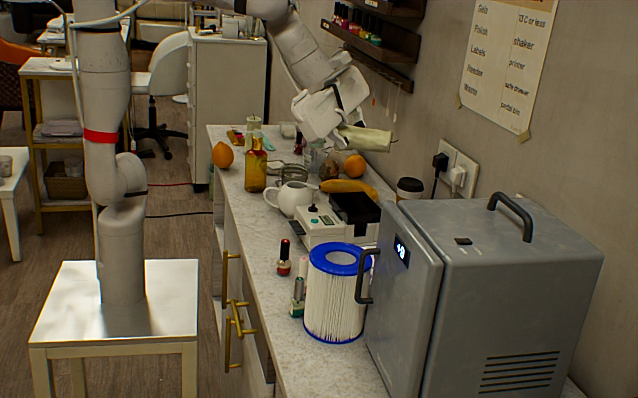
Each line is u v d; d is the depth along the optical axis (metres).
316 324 0.966
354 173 1.643
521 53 1.047
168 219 3.069
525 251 0.752
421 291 0.733
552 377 0.836
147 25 5.150
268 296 1.078
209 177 3.300
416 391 0.783
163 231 2.942
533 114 1.022
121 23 3.930
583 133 0.905
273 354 0.940
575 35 0.916
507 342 0.786
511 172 1.090
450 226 0.801
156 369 2.016
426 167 1.428
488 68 1.151
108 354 1.171
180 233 2.938
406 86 1.497
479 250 0.743
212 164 3.284
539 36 0.998
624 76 0.824
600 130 0.871
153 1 5.503
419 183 1.390
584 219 0.908
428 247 0.739
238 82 3.207
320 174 1.607
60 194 2.792
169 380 1.972
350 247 0.990
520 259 0.735
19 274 2.476
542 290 0.762
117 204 1.221
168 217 3.090
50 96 2.823
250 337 1.246
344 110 1.121
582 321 0.804
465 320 0.752
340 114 1.111
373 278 0.910
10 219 2.484
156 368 2.020
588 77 0.892
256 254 1.217
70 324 1.185
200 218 3.112
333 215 1.277
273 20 1.094
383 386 0.883
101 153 1.106
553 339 0.804
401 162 1.571
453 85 1.290
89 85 1.061
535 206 0.895
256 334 1.169
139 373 1.990
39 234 2.794
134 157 1.185
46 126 2.799
